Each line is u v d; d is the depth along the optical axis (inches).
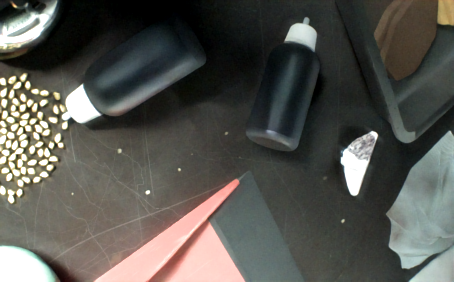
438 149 22.36
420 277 25.62
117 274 17.17
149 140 16.60
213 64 16.72
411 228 22.04
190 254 18.44
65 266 16.69
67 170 15.73
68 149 15.54
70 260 16.70
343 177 20.65
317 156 19.73
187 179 17.63
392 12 18.54
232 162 18.18
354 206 21.44
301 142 19.19
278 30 17.33
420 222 22.29
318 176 20.06
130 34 15.27
